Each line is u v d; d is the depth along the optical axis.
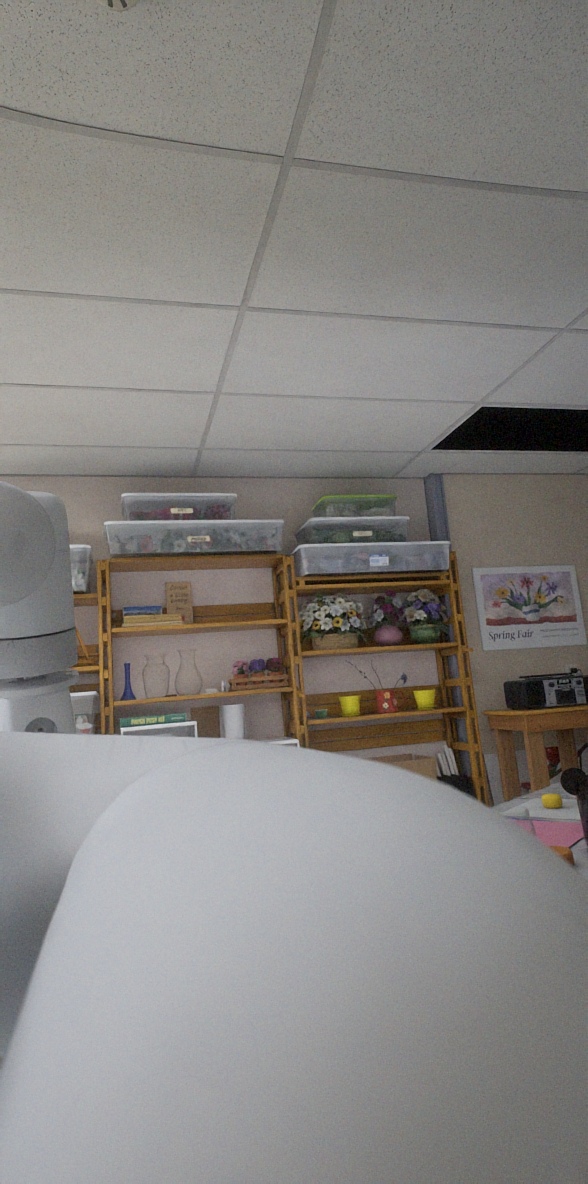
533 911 0.075
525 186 1.753
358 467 3.817
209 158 1.575
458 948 0.068
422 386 2.855
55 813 0.178
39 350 2.334
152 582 3.583
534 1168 0.061
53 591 0.485
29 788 0.180
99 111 1.445
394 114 1.502
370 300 2.196
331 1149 0.059
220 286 2.057
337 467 3.786
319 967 0.066
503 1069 0.063
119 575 3.547
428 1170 0.059
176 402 2.816
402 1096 0.060
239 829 0.086
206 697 3.246
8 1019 0.165
